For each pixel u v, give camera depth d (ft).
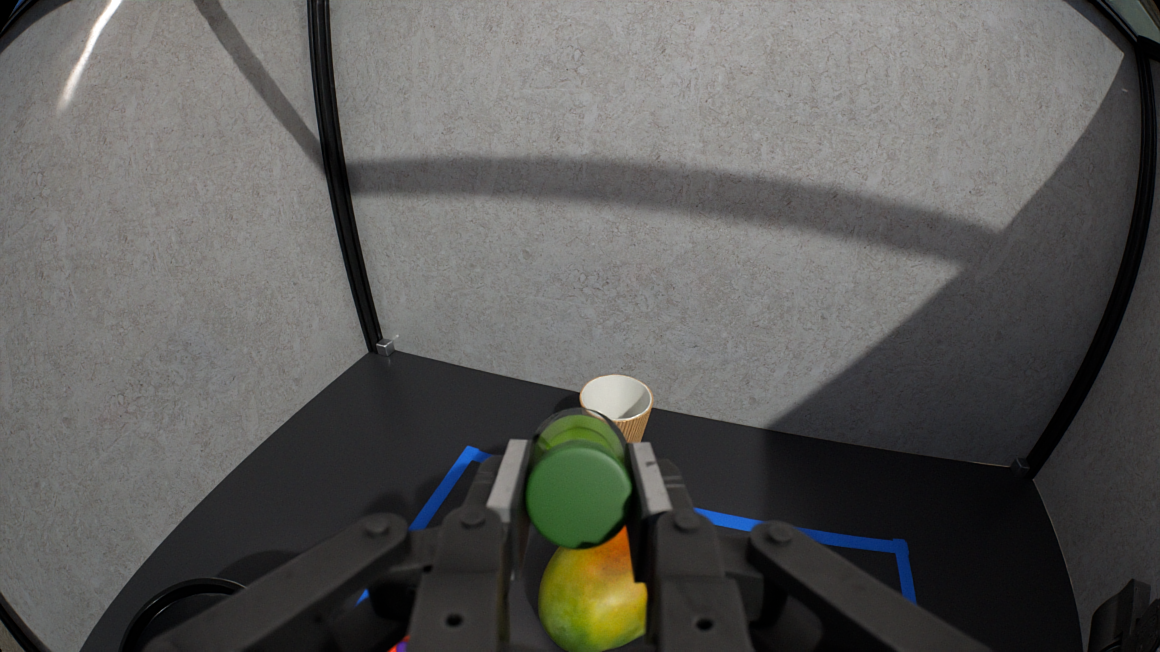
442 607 0.167
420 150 2.023
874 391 1.902
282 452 1.988
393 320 2.739
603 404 2.119
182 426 1.518
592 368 2.400
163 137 1.166
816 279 1.741
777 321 1.906
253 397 1.955
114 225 1.045
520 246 2.142
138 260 1.202
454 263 2.330
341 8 1.685
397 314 2.696
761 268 1.806
